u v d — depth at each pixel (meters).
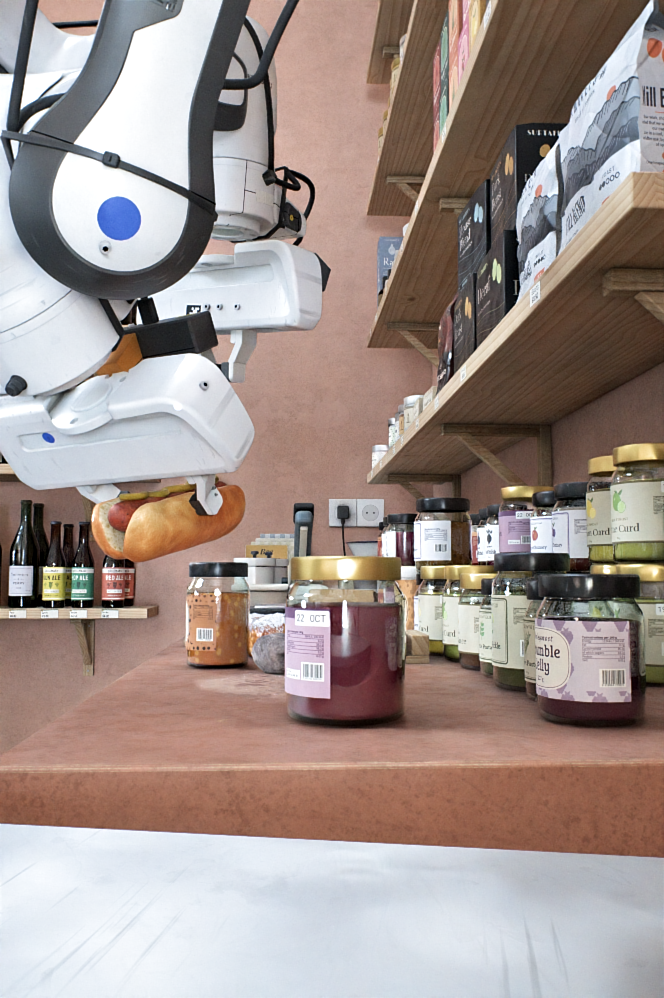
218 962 0.183
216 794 0.401
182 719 0.524
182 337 0.608
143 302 0.625
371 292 2.707
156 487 2.615
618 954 0.187
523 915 0.208
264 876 0.234
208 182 0.436
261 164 0.777
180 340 0.610
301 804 0.402
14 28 0.691
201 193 0.434
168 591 2.590
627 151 0.694
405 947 0.190
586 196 0.764
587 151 0.756
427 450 1.808
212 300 0.795
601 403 1.260
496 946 0.191
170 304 0.825
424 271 1.888
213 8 0.400
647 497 0.683
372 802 0.404
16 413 0.610
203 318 0.616
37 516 2.588
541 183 0.899
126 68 0.398
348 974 0.177
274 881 0.231
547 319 0.872
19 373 0.537
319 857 0.250
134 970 0.179
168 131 0.412
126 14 0.390
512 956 0.186
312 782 0.403
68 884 0.228
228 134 0.751
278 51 2.760
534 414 1.395
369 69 2.529
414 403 1.731
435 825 0.405
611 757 0.418
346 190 2.732
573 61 1.112
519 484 1.478
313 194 0.839
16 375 0.538
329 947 0.190
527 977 0.176
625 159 0.696
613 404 1.214
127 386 0.571
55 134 0.403
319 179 2.730
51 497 2.595
